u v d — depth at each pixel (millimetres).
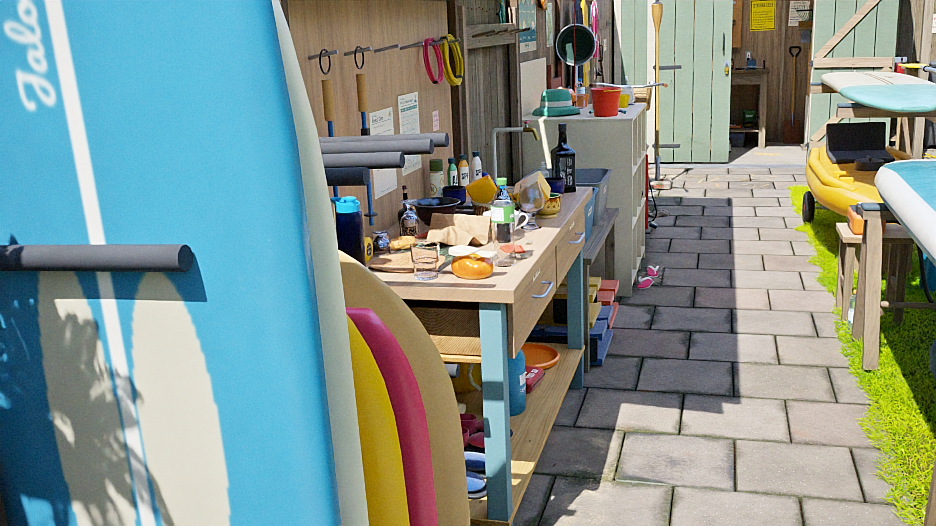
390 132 3106
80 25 1065
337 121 2681
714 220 6979
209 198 1095
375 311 1929
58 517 1319
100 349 1205
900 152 6348
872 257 3911
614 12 9405
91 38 1067
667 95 9476
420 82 3408
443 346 2532
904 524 2765
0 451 1323
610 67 9440
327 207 1307
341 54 2696
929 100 4767
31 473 1310
